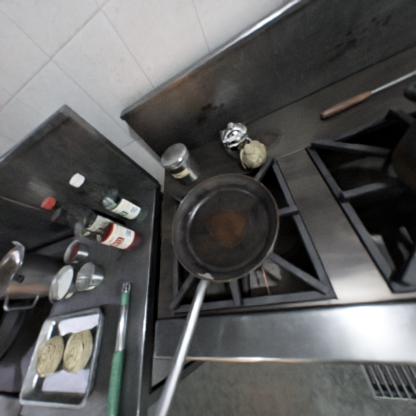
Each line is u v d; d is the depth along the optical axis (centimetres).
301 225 37.8
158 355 38.6
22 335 69.5
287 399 85.2
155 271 52.5
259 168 49.7
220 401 96.1
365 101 44.6
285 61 45.8
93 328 49.8
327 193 38.9
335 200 37.5
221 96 52.0
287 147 49.1
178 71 49.5
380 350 25.0
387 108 41.3
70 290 56.7
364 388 76.3
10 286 61.0
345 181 63.7
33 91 50.3
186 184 60.7
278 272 60.4
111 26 40.4
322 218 37.1
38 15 37.9
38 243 106.5
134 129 58.8
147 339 42.6
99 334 46.2
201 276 35.4
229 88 50.3
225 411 93.4
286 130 52.0
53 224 83.5
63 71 46.9
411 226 41.6
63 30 40.2
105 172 56.0
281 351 29.7
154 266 52.7
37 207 69.7
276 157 49.3
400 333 24.9
